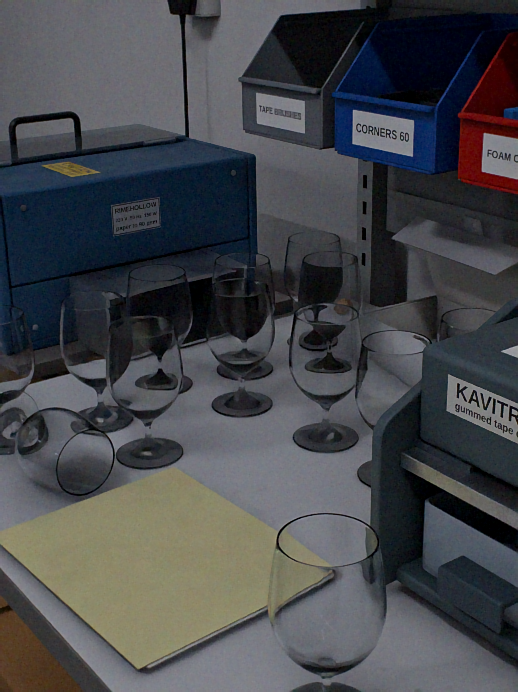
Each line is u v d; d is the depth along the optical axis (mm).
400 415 767
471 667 741
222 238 1433
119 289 1261
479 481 735
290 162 1653
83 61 2136
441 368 744
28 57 2343
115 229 1331
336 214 1589
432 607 808
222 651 763
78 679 770
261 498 968
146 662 741
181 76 1852
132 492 967
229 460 1039
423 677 732
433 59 1170
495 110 991
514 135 924
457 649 760
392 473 781
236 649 764
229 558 862
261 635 779
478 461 735
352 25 1304
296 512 944
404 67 1148
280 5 1585
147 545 883
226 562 857
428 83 1176
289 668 744
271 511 946
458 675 734
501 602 711
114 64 2036
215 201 1409
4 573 862
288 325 1393
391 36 1125
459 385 733
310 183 1624
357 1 1448
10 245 1254
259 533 897
